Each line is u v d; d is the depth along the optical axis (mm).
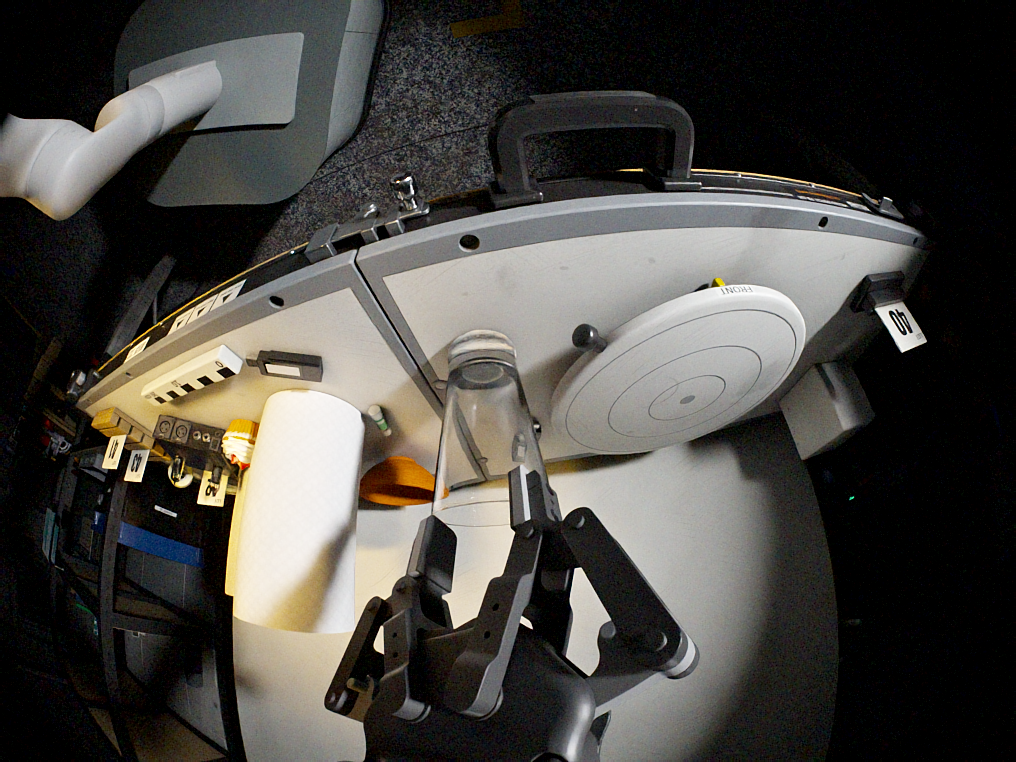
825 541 359
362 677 97
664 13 322
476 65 486
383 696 71
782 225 167
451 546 161
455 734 57
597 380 273
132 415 335
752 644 322
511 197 189
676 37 370
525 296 236
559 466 571
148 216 586
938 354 1491
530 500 129
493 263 209
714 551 429
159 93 142
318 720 374
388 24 369
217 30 159
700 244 193
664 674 52
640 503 505
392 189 184
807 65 276
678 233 187
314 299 220
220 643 614
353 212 778
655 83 490
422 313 243
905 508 1278
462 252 200
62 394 835
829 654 240
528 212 183
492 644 73
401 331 258
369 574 530
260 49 218
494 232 189
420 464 506
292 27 209
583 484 545
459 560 519
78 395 292
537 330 267
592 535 90
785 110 436
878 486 1177
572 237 193
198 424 356
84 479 1295
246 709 377
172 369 262
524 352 291
